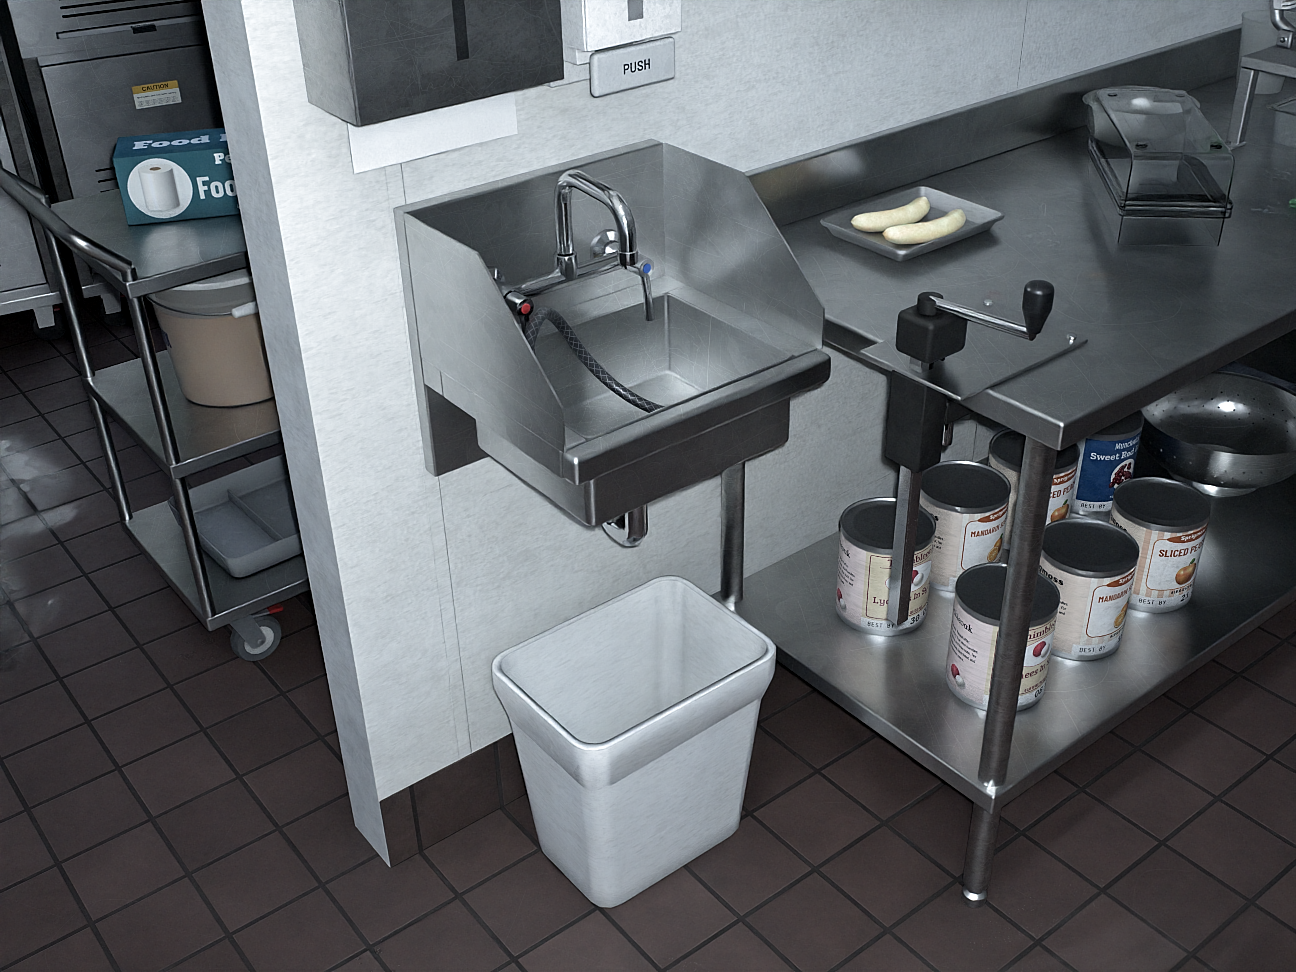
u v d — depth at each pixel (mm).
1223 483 2577
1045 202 2236
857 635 2317
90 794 2402
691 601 2243
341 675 2093
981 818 2048
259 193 1677
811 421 2455
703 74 1976
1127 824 2291
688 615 2260
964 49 2304
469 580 2095
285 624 2803
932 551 2279
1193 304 1895
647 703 2335
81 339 2617
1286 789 2352
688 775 2107
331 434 1831
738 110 2045
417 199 1766
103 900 2200
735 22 1973
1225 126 2546
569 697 2213
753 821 2315
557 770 2042
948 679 2196
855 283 1979
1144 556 2301
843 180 2215
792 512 2530
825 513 2595
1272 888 2170
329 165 1670
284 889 2211
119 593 2907
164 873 2245
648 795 2062
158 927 2151
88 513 3175
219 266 2274
